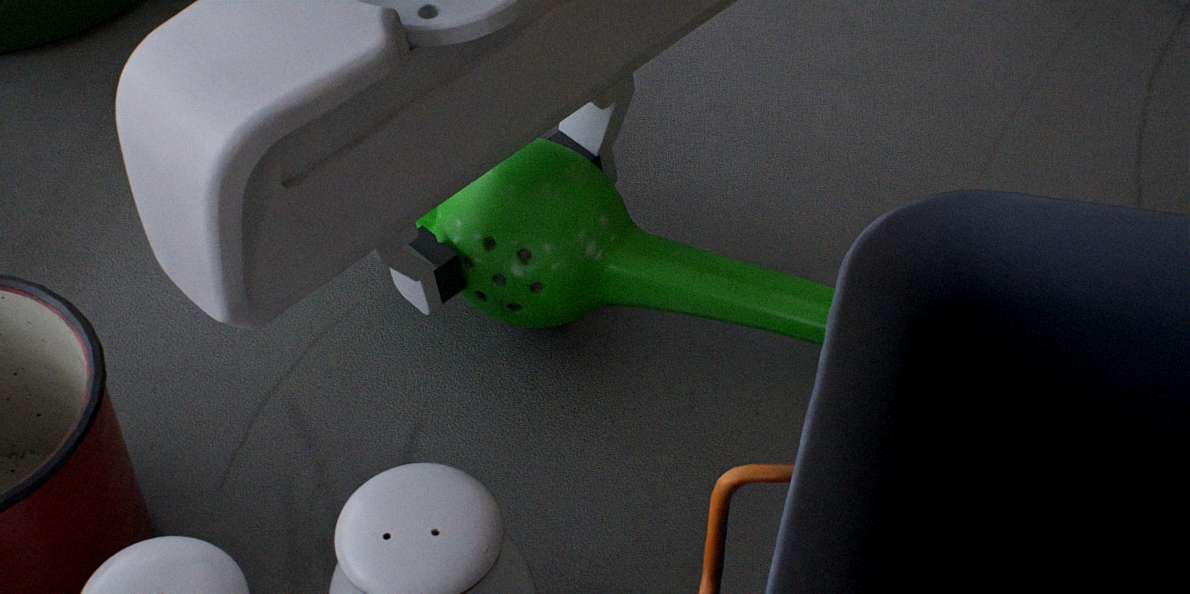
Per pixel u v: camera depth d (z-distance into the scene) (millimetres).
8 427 637
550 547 620
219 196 541
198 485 641
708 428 647
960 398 541
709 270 646
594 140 656
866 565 475
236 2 565
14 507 546
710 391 656
